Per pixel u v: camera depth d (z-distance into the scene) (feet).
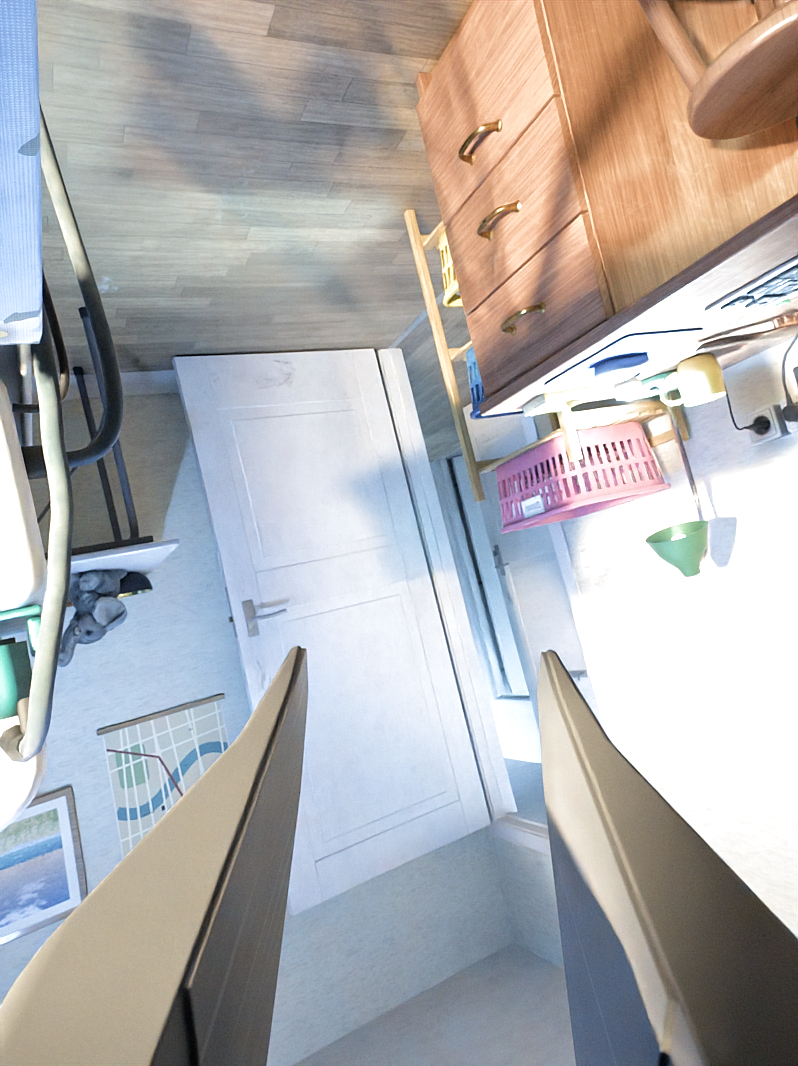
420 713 9.997
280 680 0.476
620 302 4.309
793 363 5.538
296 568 9.593
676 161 4.691
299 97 5.534
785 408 5.375
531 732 19.196
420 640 10.222
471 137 4.837
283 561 9.557
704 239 4.680
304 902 8.892
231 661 9.557
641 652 7.321
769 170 5.029
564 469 6.669
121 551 7.328
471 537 20.978
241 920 0.375
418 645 10.194
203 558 9.647
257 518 9.495
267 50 5.067
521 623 15.122
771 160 5.053
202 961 0.319
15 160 0.993
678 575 6.751
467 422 15.566
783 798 6.277
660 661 7.129
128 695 9.005
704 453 6.294
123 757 8.862
